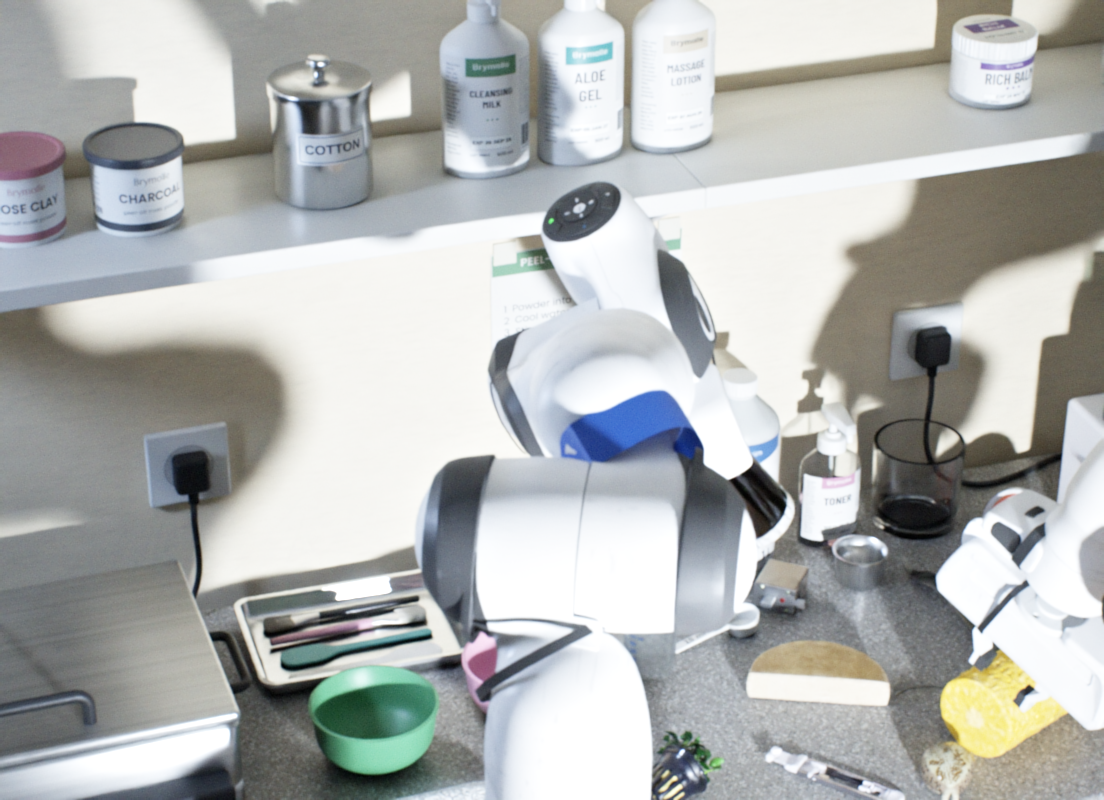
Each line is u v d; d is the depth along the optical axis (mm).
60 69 2366
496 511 1619
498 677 1616
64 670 2349
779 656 2556
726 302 2737
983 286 2843
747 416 2645
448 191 2396
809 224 2726
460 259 2602
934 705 2535
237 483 2636
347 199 2359
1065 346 2923
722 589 1611
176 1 2373
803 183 2440
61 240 2300
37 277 2235
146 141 2305
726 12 2574
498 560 1616
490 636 1662
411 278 2593
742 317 2753
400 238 2321
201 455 2578
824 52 2634
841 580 2717
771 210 2702
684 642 2616
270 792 2408
